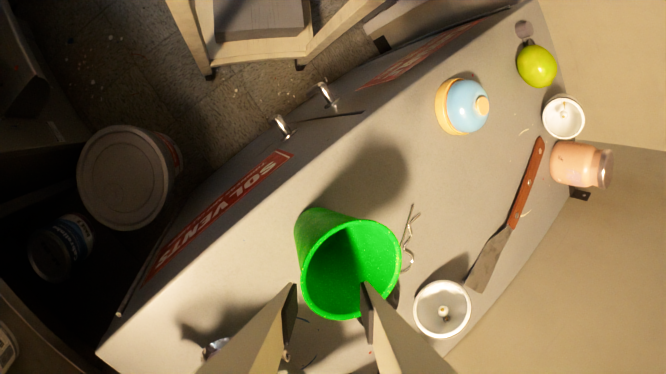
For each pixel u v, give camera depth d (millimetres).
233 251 266
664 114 347
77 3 669
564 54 521
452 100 296
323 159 282
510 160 401
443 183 350
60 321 698
